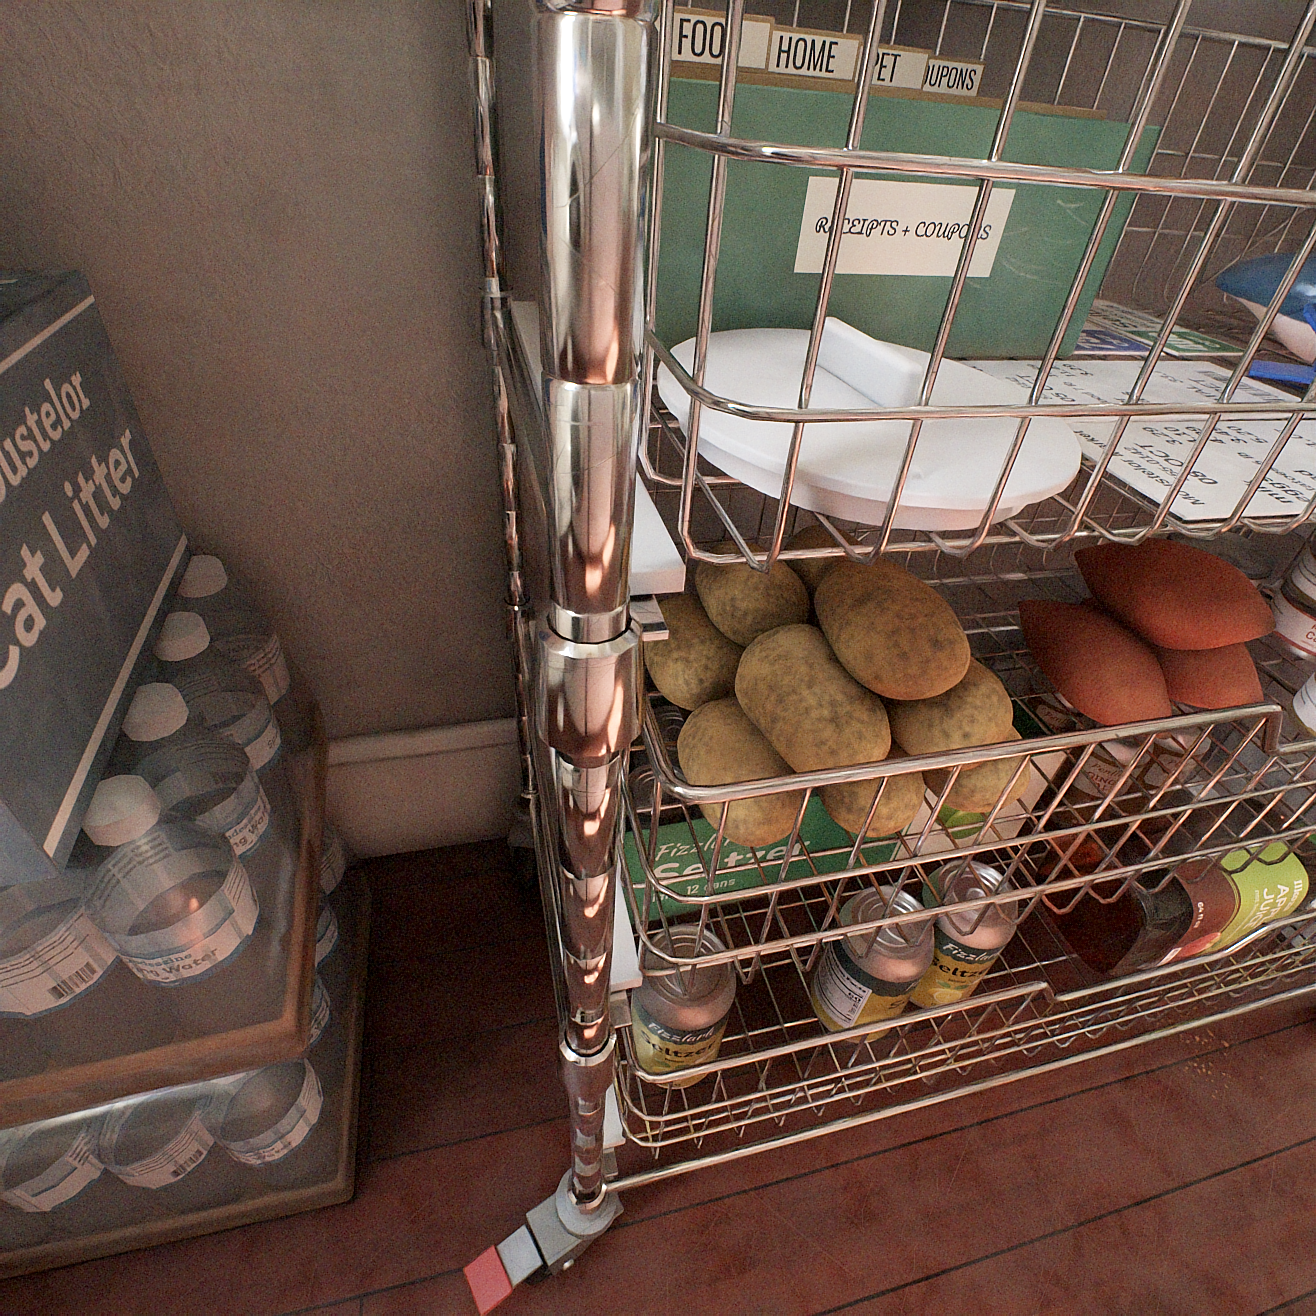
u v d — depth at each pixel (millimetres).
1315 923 726
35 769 270
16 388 287
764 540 643
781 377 251
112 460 364
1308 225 572
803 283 308
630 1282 504
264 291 434
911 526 206
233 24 357
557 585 156
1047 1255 530
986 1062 639
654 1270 510
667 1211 538
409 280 450
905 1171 569
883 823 376
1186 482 245
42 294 318
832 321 255
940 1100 522
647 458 221
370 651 618
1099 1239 539
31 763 268
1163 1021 677
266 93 377
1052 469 207
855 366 242
